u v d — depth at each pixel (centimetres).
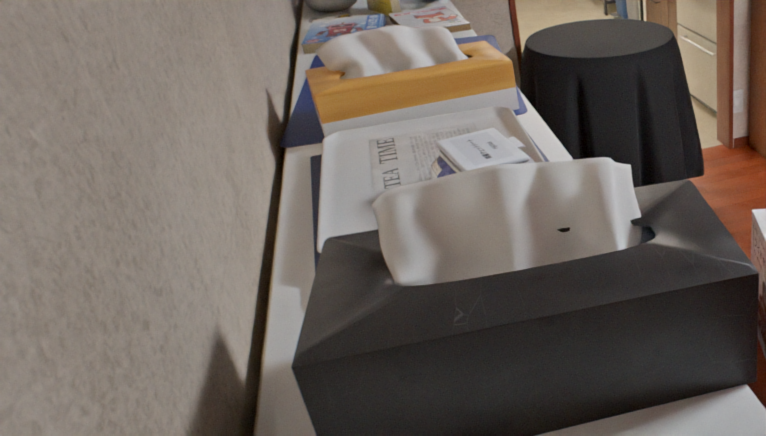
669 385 45.1
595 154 266.9
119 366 31.8
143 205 38.8
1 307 25.6
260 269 63.1
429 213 45.9
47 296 27.9
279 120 94.3
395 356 38.3
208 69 60.8
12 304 26.1
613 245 46.2
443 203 46.2
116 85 39.3
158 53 47.9
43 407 26.4
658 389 44.9
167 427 35.2
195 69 56.5
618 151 267.0
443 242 45.7
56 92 32.7
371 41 90.4
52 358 27.4
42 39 33.2
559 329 40.7
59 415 27.1
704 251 44.8
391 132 85.0
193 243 45.8
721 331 44.4
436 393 40.1
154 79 45.8
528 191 46.8
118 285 33.5
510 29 300.6
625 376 43.7
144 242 37.7
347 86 83.8
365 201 69.5
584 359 42.2
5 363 25.2
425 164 76.8
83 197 32.4
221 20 71.0
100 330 30.9
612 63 258.4
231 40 73.8
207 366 42.9
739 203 317.1
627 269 43.2
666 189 52.6
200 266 46.1
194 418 38.9
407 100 86.7
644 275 42.6
